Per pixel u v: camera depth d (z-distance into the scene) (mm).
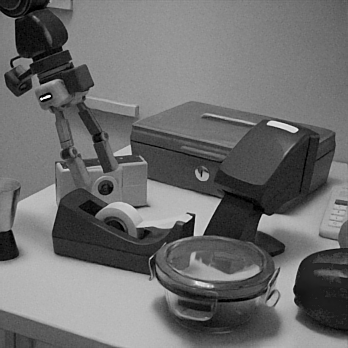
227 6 1316
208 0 1328
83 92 908
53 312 822
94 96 1479
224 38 1334
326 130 1174
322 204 1129
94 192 1049
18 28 882
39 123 1552
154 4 1373
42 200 1092
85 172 897
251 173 922
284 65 1302
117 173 1052
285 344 787
